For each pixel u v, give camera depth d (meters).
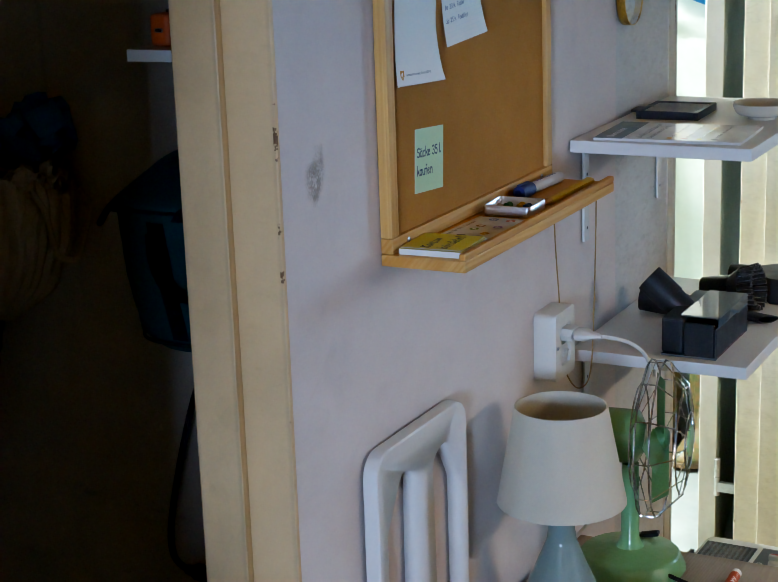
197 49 1.608
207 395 1.707
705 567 2.316
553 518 2.038
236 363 1.683
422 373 1.953
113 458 2.396
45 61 2.274
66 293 2.360
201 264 1.670
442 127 1.917
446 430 1.975
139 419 2.354
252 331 1.675
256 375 1.687
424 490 1.934
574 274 2.386
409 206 1.859
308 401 1.711
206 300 1.678
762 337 2.416
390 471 1.847
